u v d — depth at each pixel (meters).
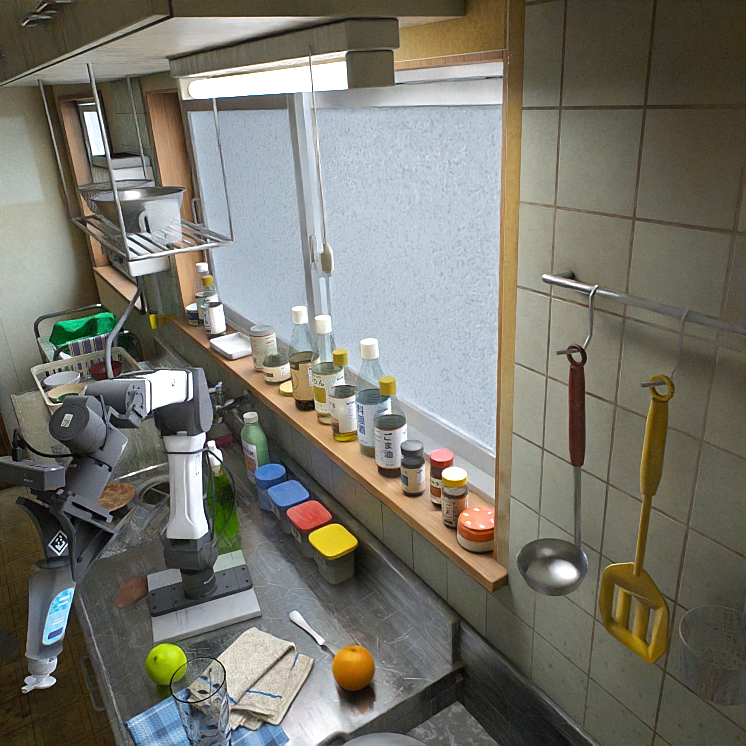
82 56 0.993
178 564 1.233
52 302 3.490
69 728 1.982
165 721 1.066
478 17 0.743
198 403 1.202
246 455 1.656
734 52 0.517
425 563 1.175
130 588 1.365
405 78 1.028
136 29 0.701
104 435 0.914
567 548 0.791
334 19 0.701
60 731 1.975
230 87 1.041
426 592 1.172
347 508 1.412
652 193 0.609
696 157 0.565
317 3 0.664
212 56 1.017
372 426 1.253
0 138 3.143
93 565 1.440
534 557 0.800
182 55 1.117
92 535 0.910
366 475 1.234
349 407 1.321
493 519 1.021
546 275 0.709
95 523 0.898
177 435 1.223
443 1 0.739
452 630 1.106
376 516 1.299
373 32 0.712
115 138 2.354
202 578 1.275
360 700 1.083
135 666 1.175
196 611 1.270
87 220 1.757
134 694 1.120
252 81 0.968
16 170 3.219
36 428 2.074
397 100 1.125
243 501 1.739
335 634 1.218
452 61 0.796
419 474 1.142
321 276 1.507
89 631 1.255
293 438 1.582
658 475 0.620
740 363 0.579
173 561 1.231
